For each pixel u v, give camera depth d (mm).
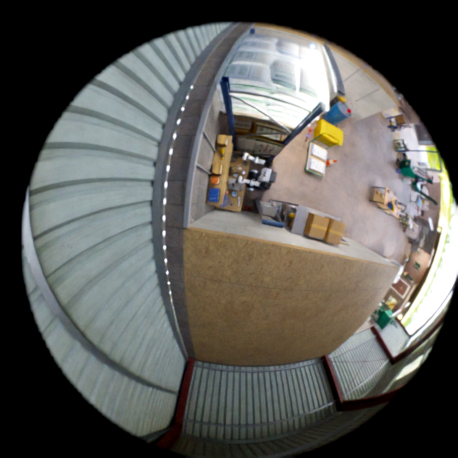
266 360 2654
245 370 2748
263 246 1372
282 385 2269
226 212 2826
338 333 2306
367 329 3825
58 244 174
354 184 3269
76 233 303
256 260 1434
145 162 794
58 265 169
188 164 1066
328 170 3205
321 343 2434
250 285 1565
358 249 2277
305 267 1470
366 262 1464
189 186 1126
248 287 1577
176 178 1114
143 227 1026
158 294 1389
